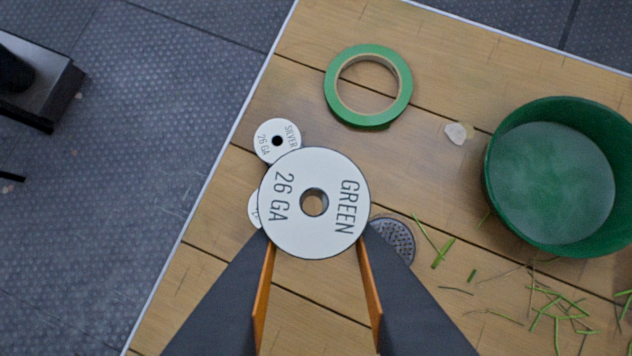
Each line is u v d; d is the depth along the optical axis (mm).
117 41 1495
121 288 1301
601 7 1394
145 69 1463
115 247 1331
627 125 364
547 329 371
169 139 1399
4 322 1302
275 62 445
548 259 383
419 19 445
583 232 383
